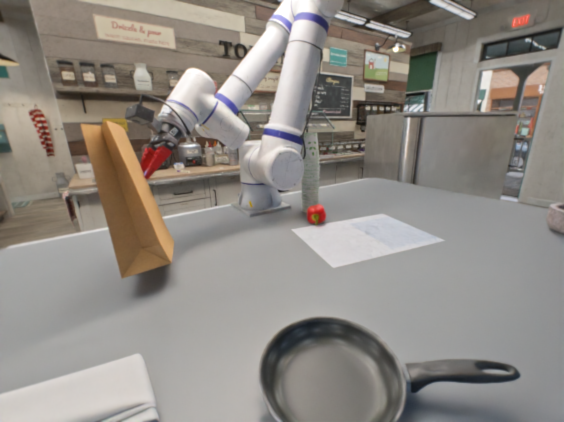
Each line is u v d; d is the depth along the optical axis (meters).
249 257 0.773
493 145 1.732
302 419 0.343
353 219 1.065
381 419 0.335
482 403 0.364
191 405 0.367
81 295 0.609
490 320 0.516
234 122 0.864
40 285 0.649
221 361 0.434
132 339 0.481
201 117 0.812
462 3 4.081
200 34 2.415
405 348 0.454
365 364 0.420
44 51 1.874
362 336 0.446
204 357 0.442
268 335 0.486
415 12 3.998
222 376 0.408
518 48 5.584
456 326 0.502
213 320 0.525
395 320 0.519
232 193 2.339
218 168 2.303
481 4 4.124
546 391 0.379
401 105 4.313
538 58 3.845
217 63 2.553
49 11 1.846
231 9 2.515
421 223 1.015
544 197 4.067
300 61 0.925
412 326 0.503
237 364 0.428
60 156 4.895
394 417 0.312
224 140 0.881
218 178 2.228
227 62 2.604
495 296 0.586
